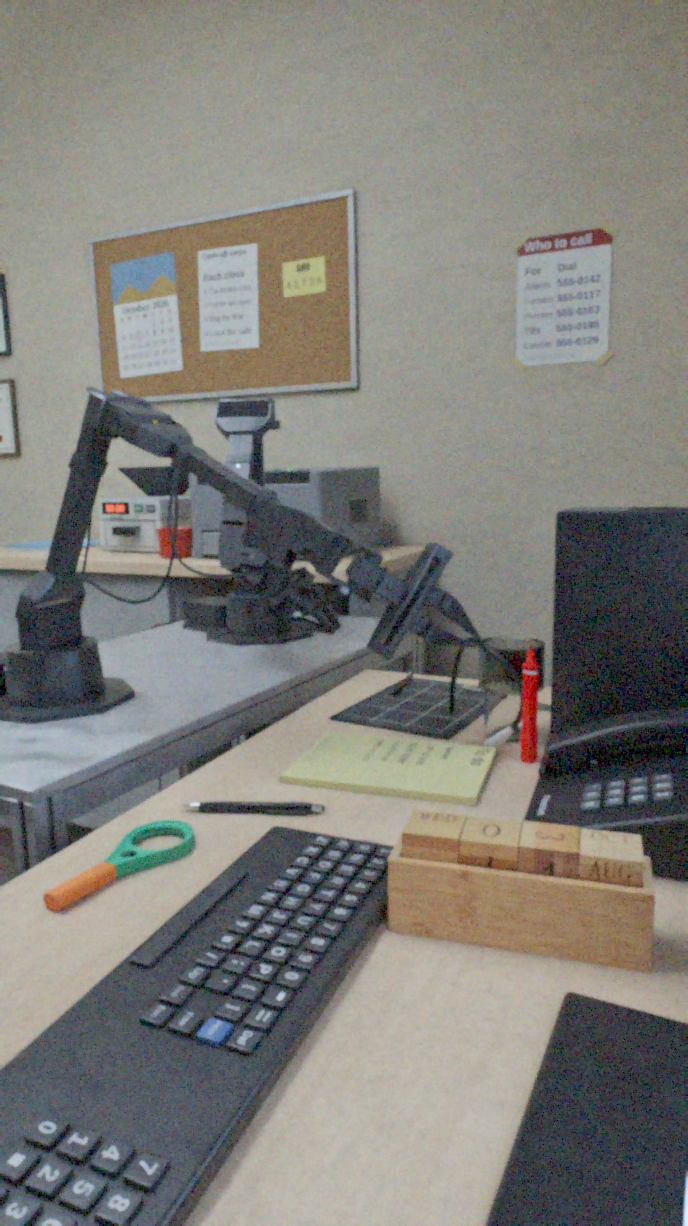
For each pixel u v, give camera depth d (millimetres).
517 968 526
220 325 2313
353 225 2091
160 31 2252
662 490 1893
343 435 2220
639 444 1897
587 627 894
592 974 518
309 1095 423
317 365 2205
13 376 2702
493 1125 401
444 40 1932
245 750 951
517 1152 371
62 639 1104
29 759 890
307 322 2196
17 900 625
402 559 1948
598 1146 373
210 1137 378
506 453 2035
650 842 633
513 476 2038
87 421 964
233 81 2183
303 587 1276
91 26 2345
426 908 559
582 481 1967
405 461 2155
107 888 640
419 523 2168
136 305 2426
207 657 1365
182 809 787
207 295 2315
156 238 2357
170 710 1063
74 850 706
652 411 1873
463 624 944
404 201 2039
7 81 2507
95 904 616
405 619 929
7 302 2658
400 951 547
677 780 691
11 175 2562
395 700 1133
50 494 2720
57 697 1063
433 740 971
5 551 2298
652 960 531
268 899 581
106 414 957
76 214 2480
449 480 2111
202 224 2284
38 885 647
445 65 1941
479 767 856
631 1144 374
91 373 2558
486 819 581
